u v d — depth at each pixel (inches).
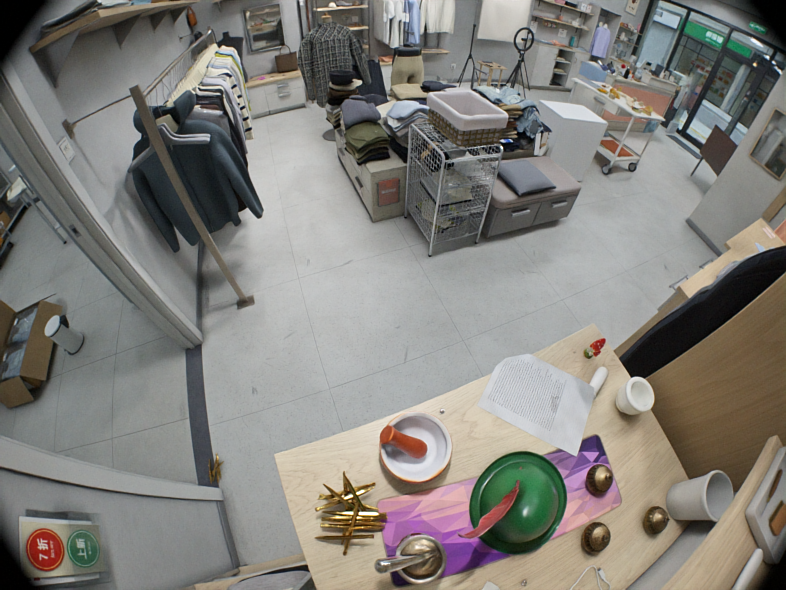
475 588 19.28
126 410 54.98
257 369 63.61
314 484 24.34
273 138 124.53
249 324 69.98
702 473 22.84
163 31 63.79
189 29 94.08
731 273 20.43
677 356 26.93
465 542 21.63
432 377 64.10
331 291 76.11
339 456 25.93
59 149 24.88
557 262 84.24
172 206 51.02
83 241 34.30
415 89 95.01
